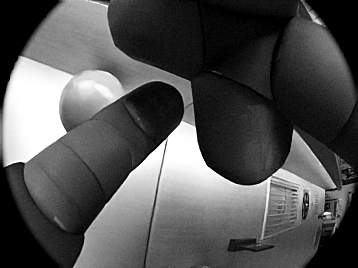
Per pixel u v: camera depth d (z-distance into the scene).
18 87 0.122
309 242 0.550
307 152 0.280
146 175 0.203
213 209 0.245
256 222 0.299
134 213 0.180
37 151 0.131
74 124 0.119
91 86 0.120
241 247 0.222
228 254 0.238
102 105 0.126
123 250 0.156
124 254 0.155
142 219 0.183
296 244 0.426
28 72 0.133
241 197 0.288
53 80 0.157
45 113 0.145
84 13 0.090
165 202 0.206
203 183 0.248
